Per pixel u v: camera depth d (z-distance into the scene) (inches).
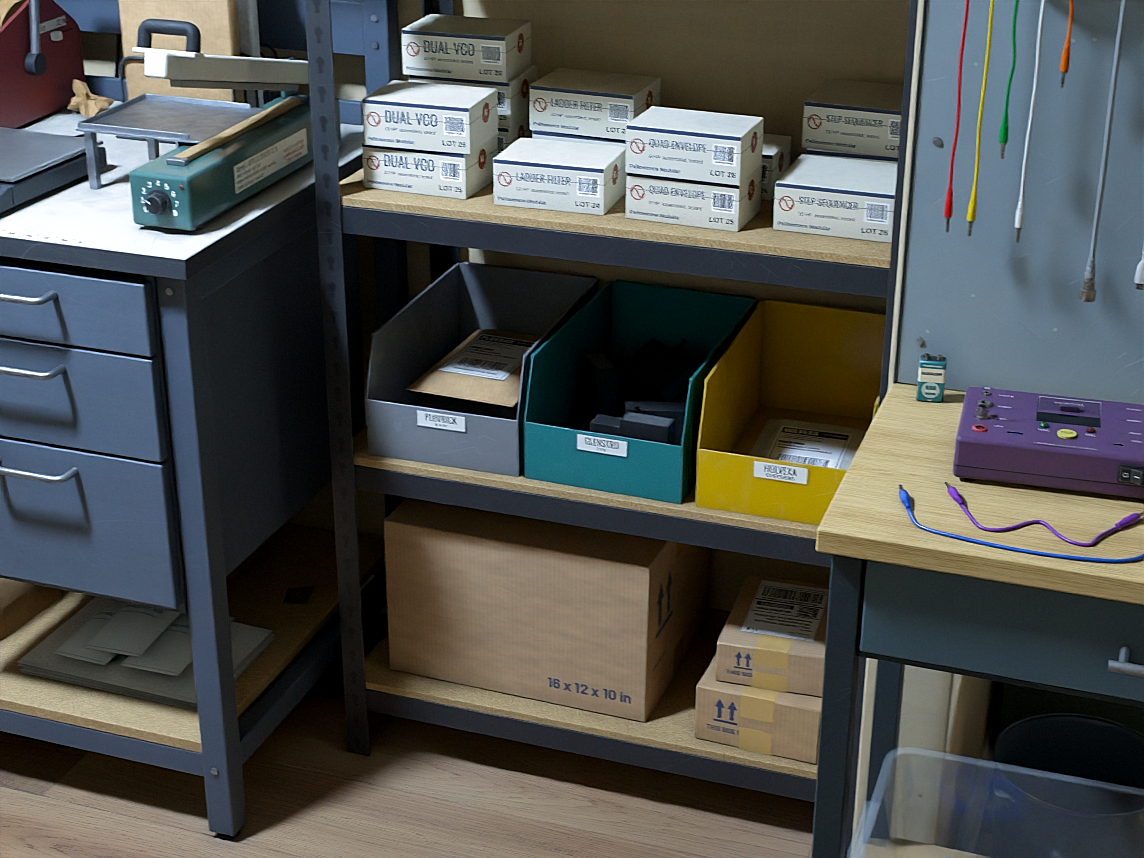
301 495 108.41
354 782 108.23
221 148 93.75
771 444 102.11
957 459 67.23
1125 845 88.41
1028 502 66.13
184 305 89.66
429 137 95.12
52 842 102.98
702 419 95.59
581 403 107.10
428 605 106.90
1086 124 69.36
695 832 103.97
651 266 91.93
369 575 119.11
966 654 64.84
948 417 72.89
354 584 105.87
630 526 98.28
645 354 106.22
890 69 100.43
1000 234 72.11
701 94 104.59
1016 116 70.12
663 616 104.91
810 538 95.00
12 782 108.13
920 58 70.40
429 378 104.55
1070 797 96.59
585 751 105.16
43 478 94.12
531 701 106.77
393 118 95.32
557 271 112.04
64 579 98.32
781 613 104.02
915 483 67.51
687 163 90.57
